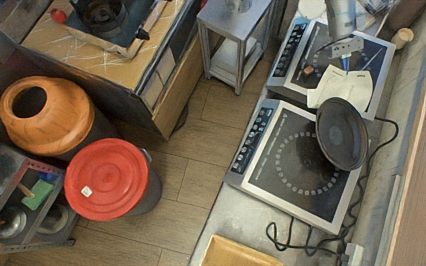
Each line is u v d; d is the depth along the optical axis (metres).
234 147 1.995
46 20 1.328
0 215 1.315
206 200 1.884
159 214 1.854
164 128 1.726
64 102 1.265
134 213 1.577
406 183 0.801
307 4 0.945
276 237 1.060
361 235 1.016
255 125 1.099
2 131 1.448
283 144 1.044
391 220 0.789
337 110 1.035
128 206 1.329
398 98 1.170
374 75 1.135
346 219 1.091
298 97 1.147
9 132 1.330
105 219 1.312
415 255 0.745
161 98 1.535
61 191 1.704
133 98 1.319
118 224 1.832
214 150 1.986
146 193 1.455
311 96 1.104
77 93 1.387
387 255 0.748
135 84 1.236
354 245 0.963
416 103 1.002
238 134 2.021
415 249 0.749
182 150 1.984
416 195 0.791
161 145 1.993
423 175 0.808
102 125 1.562
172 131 2.002
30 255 1.771
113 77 1.242
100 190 1.367
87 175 1.367
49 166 1.298
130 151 1.413
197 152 1.981
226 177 1.049
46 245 1.514
